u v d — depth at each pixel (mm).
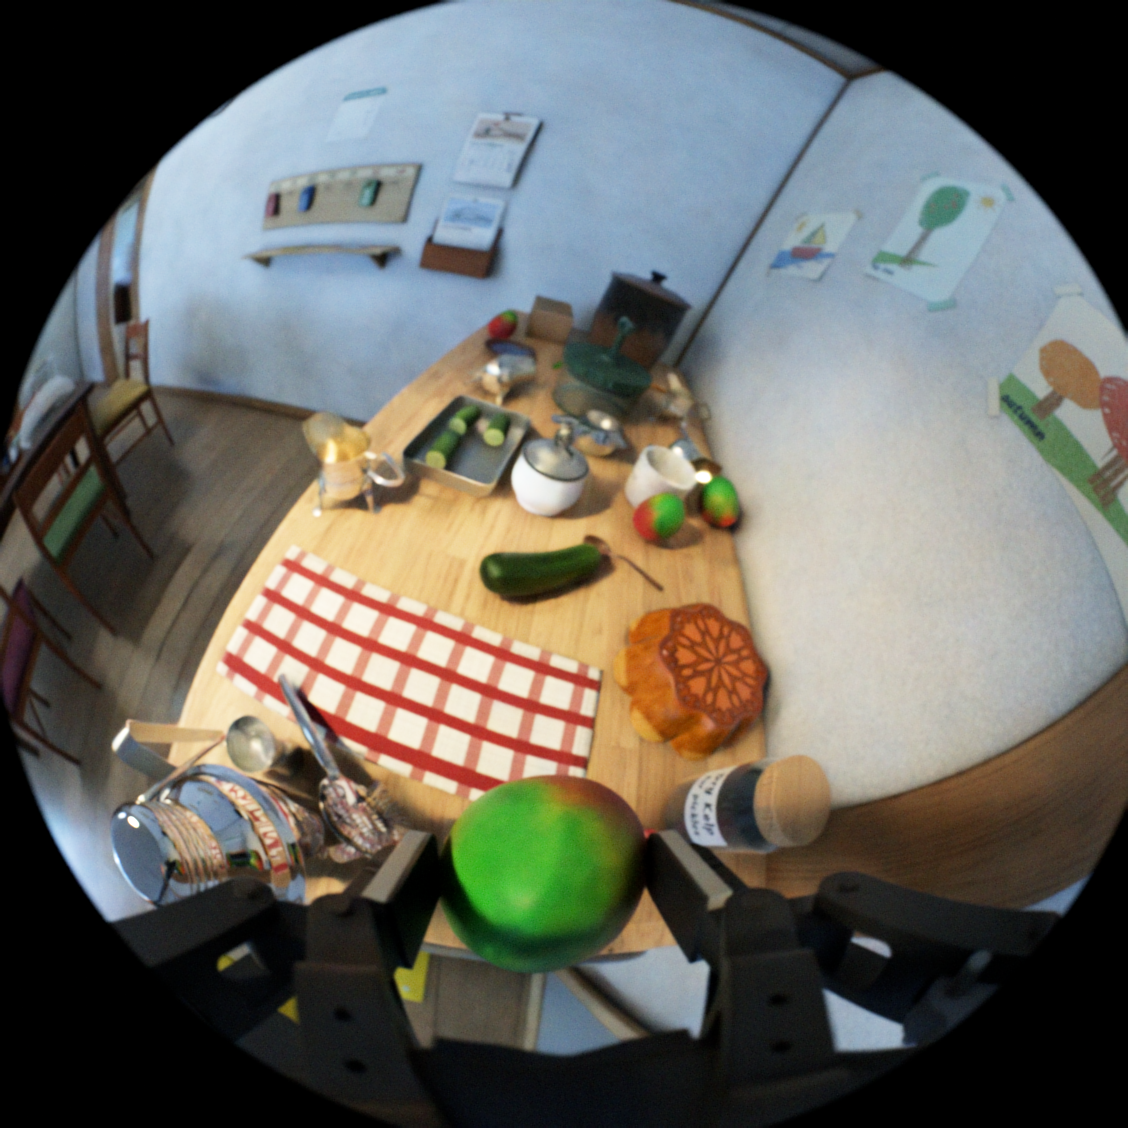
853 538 369
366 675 293
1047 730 85
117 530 702
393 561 372
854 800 251
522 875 58
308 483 1307
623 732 354
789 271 579
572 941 50
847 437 403
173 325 814
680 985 278
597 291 1058
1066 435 88
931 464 265
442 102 381
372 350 1245
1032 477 138
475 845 68
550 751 315
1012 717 127
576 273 1008
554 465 432
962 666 194
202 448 1140
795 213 545
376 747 261
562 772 306
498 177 686
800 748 351
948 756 176
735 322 830
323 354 1231
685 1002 244
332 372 1312
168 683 639
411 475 451
